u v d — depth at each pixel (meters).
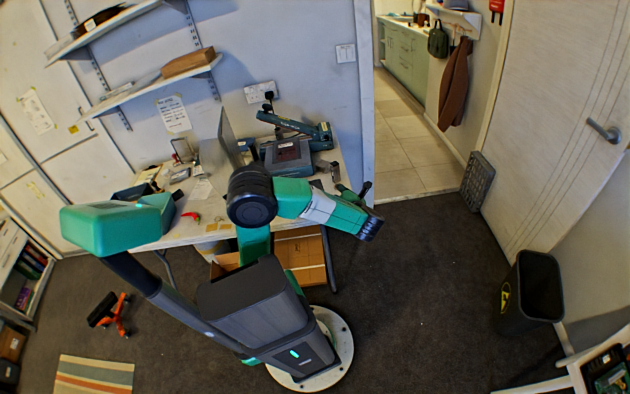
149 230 0.322
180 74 0.817
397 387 1.064
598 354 0.410
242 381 1.162
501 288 1.177
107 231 0.253
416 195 1.879
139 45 0.843
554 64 0.740
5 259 1.253
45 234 1.664
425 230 1.667
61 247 1.835
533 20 0.747
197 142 1.291
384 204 1.866
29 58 0.696
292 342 0.621
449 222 1.680
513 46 0.947
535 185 1.075
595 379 0.369
